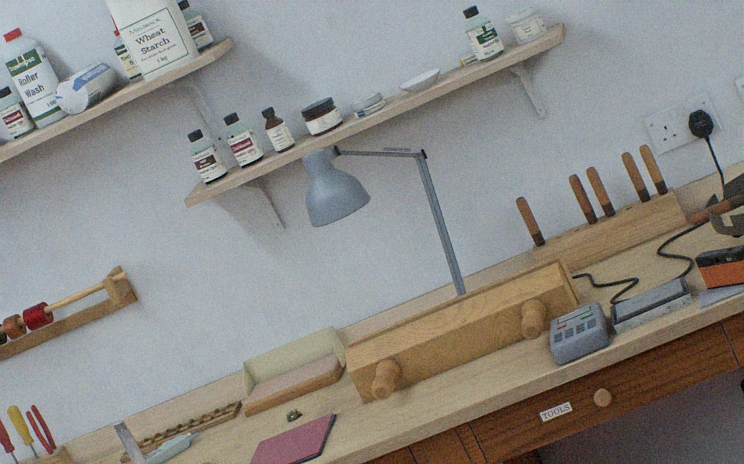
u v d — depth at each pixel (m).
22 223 4.118
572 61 3.800
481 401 3.327
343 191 3.540
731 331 3.244
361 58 3.874
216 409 4.058
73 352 4.195
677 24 3.737
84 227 4.096
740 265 3.202
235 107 3.953
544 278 3.523
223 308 4.100
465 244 3.962
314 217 3.568
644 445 4.034
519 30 3.710
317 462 3.434
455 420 3.347
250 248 4.046
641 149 3.738
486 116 3.867
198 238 4.059
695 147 3.811
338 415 3.656
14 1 3.961
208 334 4.125
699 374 3.277
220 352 4.134
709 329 3.248
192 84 3.911
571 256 3.812
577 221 3.904
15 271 4.157
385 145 3.924
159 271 4.099
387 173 3.942
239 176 3.832
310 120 3.810
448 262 3.807
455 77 3.717
